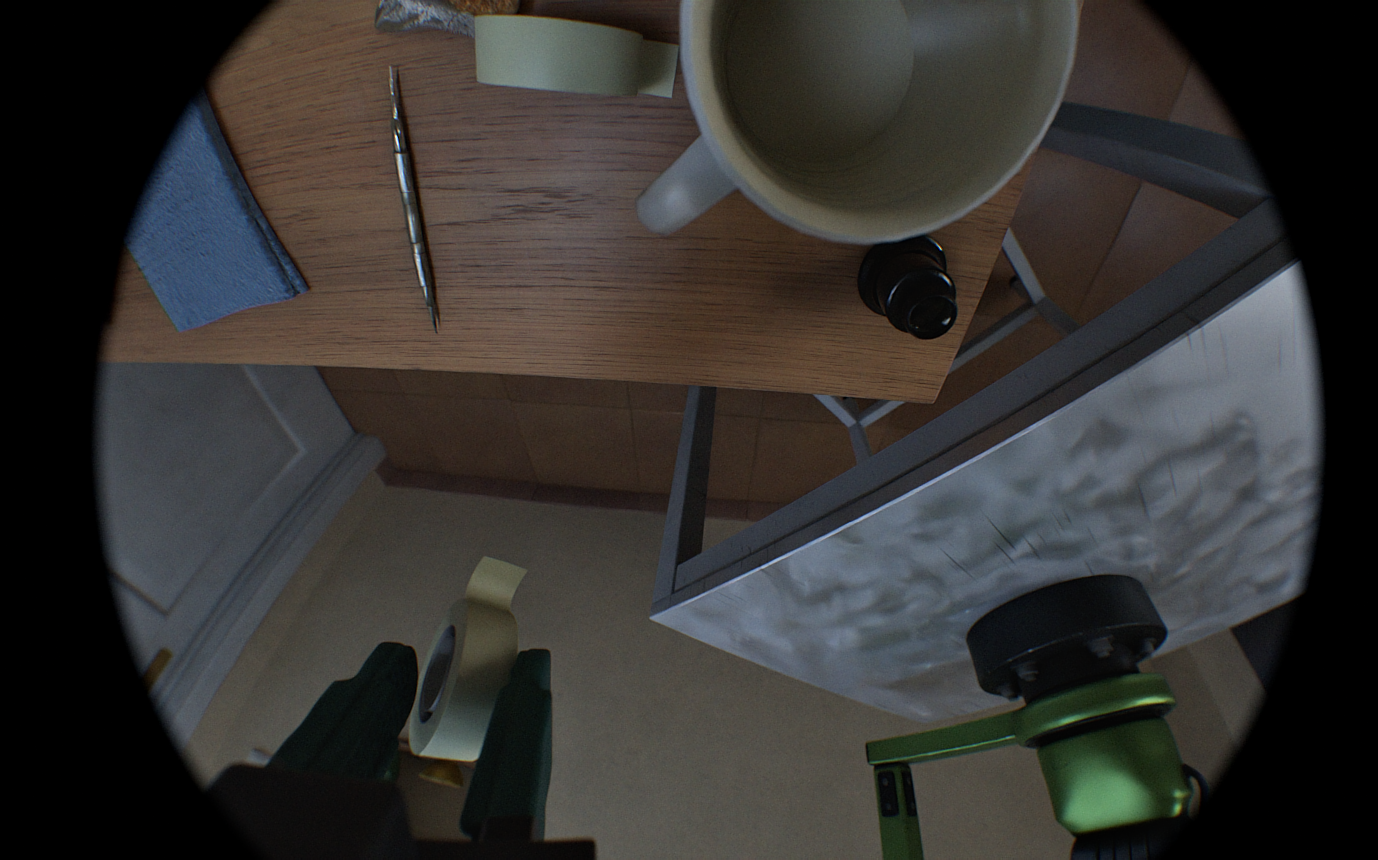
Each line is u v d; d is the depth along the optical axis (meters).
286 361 0.253
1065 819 0.248
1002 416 0.225
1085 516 0.251
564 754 0.950
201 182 0.160
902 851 0.342
